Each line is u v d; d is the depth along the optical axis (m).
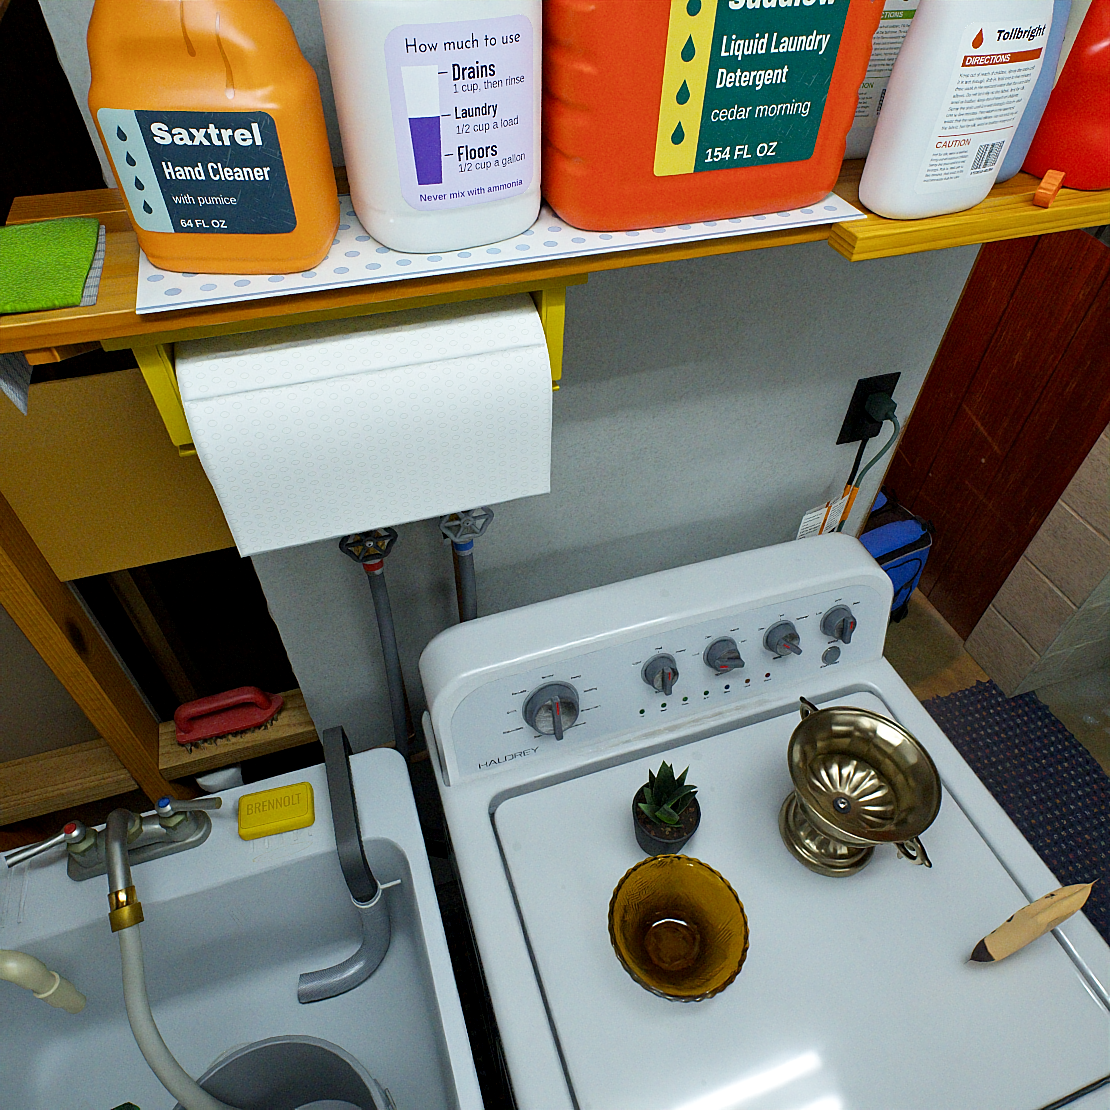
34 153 1.051
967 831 0.967
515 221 0.567
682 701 1.057
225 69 0.448
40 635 0.944
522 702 0.967
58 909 0.921
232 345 0.579
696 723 1.068
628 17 0.488
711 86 0.532
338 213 0.567
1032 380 1.926
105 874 0.951
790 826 0.948
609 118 0.528
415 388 0.605
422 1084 1.042
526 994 0.830
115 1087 1.033
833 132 0.589
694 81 0.526
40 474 0.876
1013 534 2.085
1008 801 1.987
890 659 2.297
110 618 1.647
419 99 0.483
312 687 1.159
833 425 1.135
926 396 2.276
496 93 0.499
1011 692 2.192
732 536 1.242
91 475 0.897
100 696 1.048
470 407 0.626
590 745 1.041
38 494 0.892
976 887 0.917
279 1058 0.895
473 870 0.921
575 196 0.568
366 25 0.455
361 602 1.067
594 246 0.576
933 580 2.420
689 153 0.560
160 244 0.513
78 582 1.556
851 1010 0.824
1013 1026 0.817
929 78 0.549
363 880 0.959
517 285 0.593
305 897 1.032
